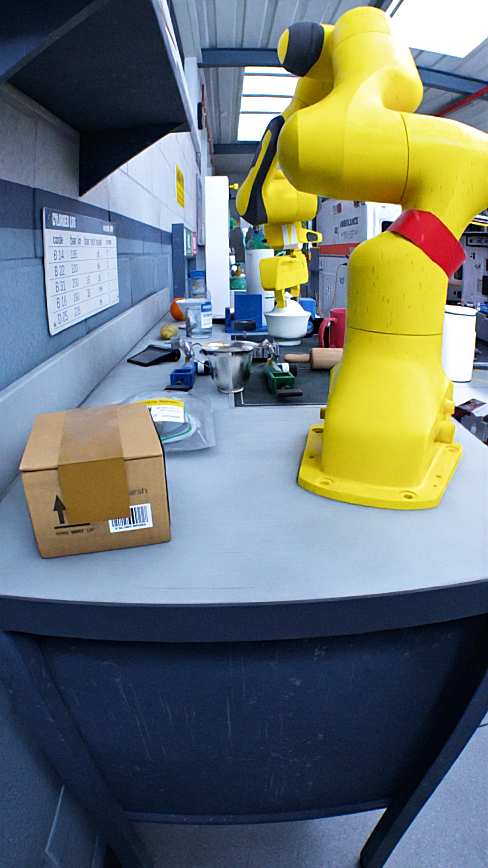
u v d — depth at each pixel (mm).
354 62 414
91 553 353
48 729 396
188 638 313
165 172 1874
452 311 4001
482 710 415
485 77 3514
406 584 312
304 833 748
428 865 653
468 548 346
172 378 773
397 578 320
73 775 438
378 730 493
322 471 460
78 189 739
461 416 1772
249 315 1295
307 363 942
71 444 354
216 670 431
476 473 471
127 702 450
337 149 392
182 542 370
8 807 354
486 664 386
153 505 354
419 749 527
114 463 331
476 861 651
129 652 419
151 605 302
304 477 456
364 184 418
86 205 796
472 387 4045
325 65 540
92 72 421
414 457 417
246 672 433
